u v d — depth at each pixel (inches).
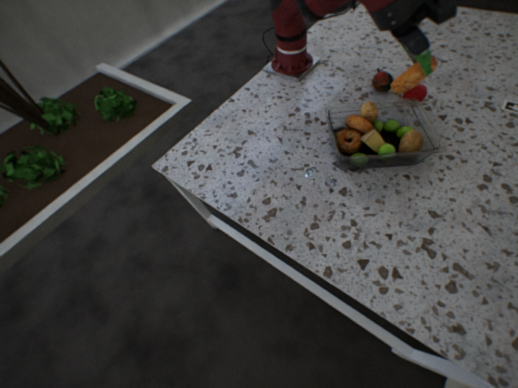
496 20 45.46
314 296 50.76
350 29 49.57
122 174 75.47
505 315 21.07
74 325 52.95
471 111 34.07
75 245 63.72
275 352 46.26
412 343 44.66
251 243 49.46
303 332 47.51
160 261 58.71
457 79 37.93
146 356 48.27
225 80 96.47
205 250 58.94
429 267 23.83
